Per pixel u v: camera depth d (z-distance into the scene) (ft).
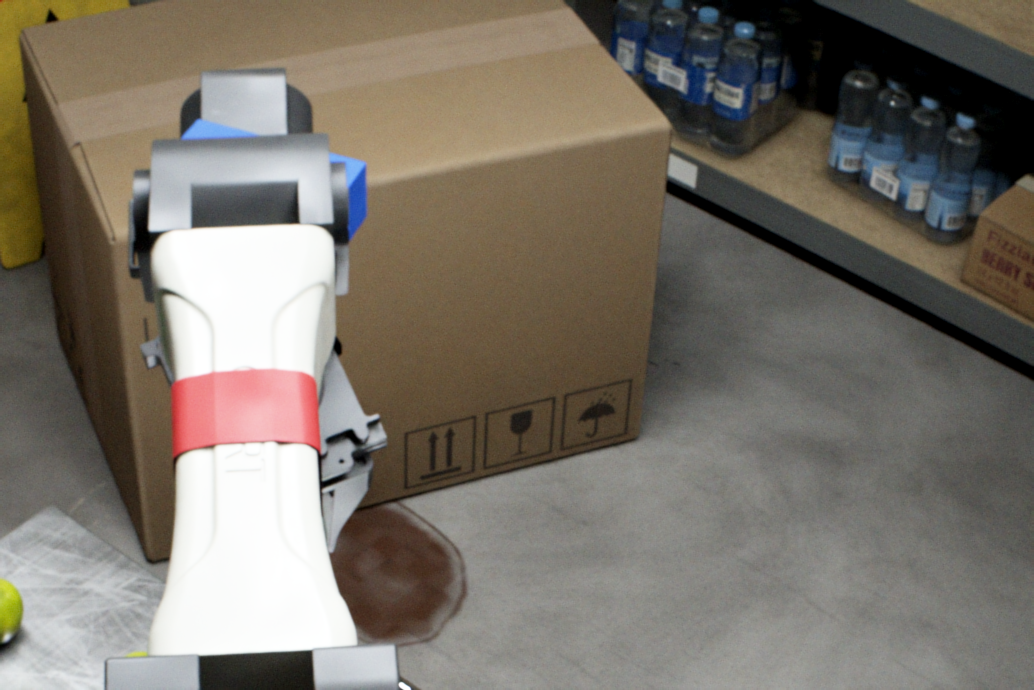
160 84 7.846
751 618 8.419
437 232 7.767
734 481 8.983
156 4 8.285
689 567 8.599
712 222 10.321
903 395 9.469
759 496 8.927
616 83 8.017
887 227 9.777
